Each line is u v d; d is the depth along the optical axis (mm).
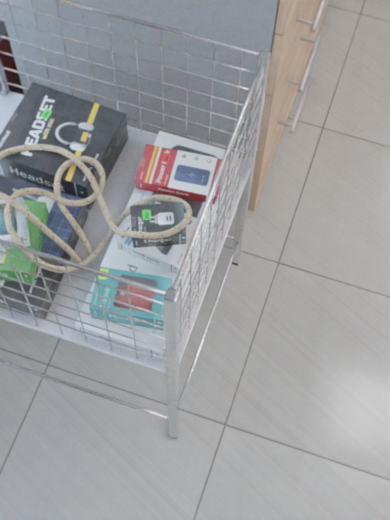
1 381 1965
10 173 1646
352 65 2419
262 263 2120
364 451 1907
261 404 1953
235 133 1331
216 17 1525
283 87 1827
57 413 1933
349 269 2118
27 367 1982
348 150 2283
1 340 2012
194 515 1836
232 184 1531
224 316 2052
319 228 2170
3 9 1713
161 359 1505
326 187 2228
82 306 1557
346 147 2288
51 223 1562
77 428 1918
